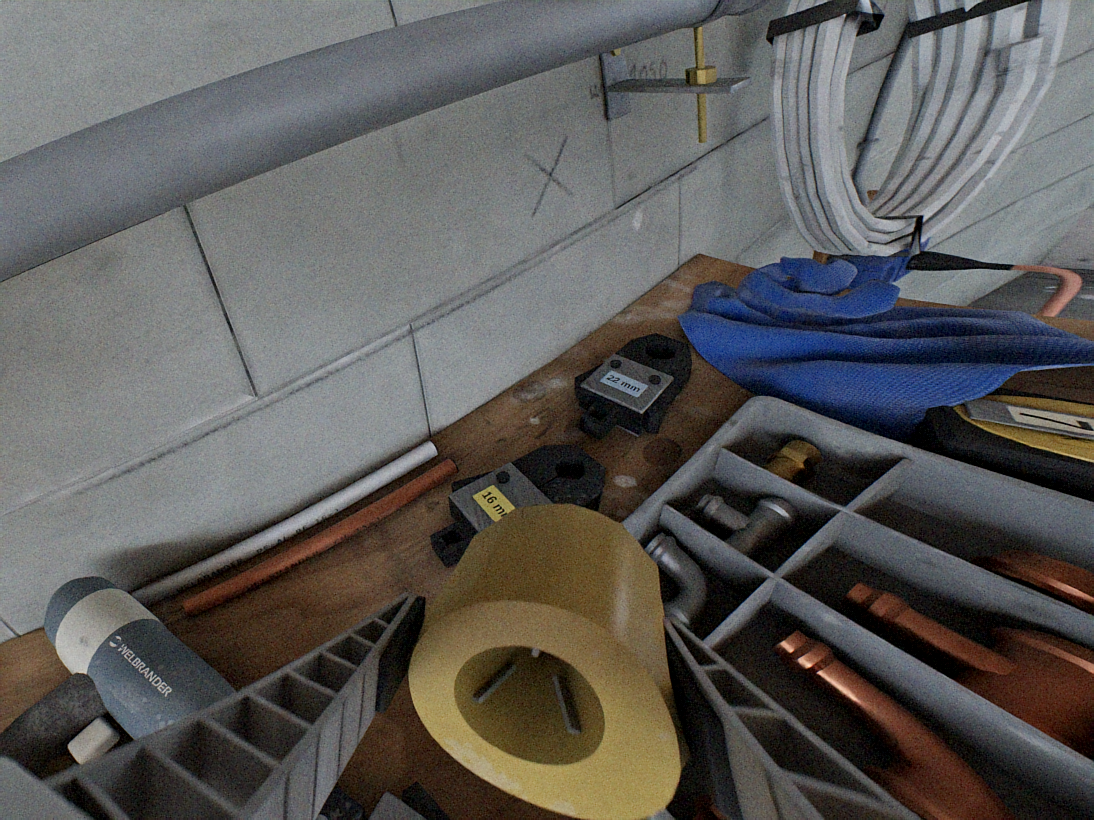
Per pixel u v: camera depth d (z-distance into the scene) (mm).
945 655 192
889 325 332
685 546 270
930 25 530
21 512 374
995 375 256
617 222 493
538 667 84
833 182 445
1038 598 191
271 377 407
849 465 267
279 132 228
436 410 477
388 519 410
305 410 427
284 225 372
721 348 403
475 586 81
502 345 482
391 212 397
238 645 347
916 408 269
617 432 393
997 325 311
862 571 228
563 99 422
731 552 236
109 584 374
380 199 391
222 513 433
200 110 219
